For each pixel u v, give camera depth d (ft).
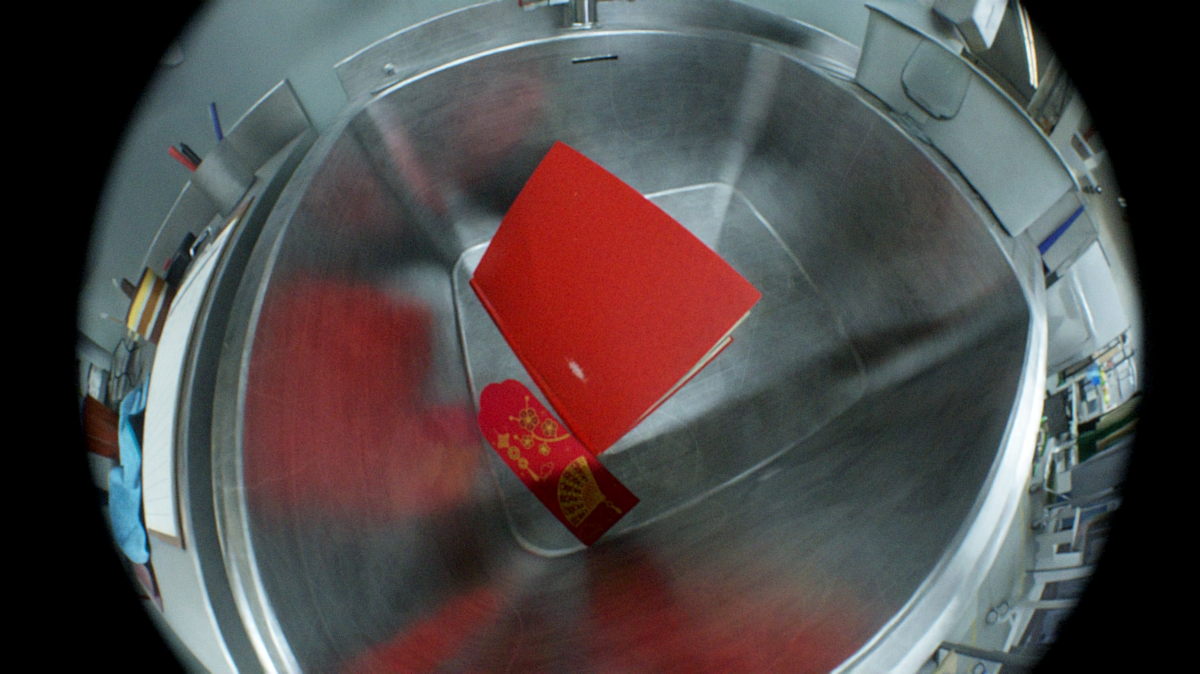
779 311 1.301
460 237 1.359
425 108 0.758
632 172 1.426
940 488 0.233
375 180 0.739
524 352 1.113
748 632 0.234
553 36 0.720
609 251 0.901
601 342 0.929
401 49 0.625
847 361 1.196
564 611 0.467
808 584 0.266
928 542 0.171
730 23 0.909
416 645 0.265
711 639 0.251
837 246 1.131
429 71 0.646
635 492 1.006
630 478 1.027
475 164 1.070
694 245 0.773
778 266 1.411
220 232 0.391
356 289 0.573
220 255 0.325
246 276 0.277
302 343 0.358
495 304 1.165
